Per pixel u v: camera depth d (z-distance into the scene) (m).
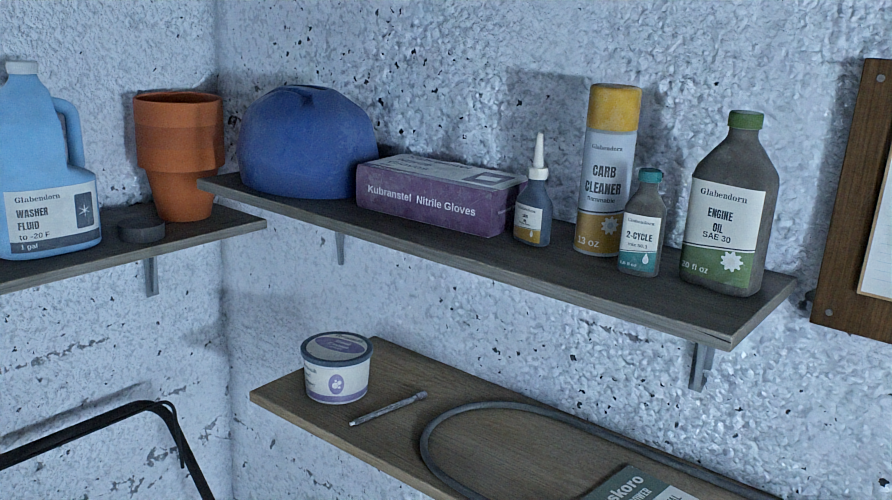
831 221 0.917
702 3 0.977
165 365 1.679
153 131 1.350
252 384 1.777
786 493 1.044
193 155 1.373
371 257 1.433
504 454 1.114
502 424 1.191
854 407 0.963
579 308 1.179
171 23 1.504
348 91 1.387
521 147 1.187
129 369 1.609
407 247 1.033
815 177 0.936
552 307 1.211
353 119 1.211
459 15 1.210
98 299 1.516
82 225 1.241
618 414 1.180
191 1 1.529
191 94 1.474
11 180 1.153
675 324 0.818
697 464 1.120
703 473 1.075
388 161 1.189
